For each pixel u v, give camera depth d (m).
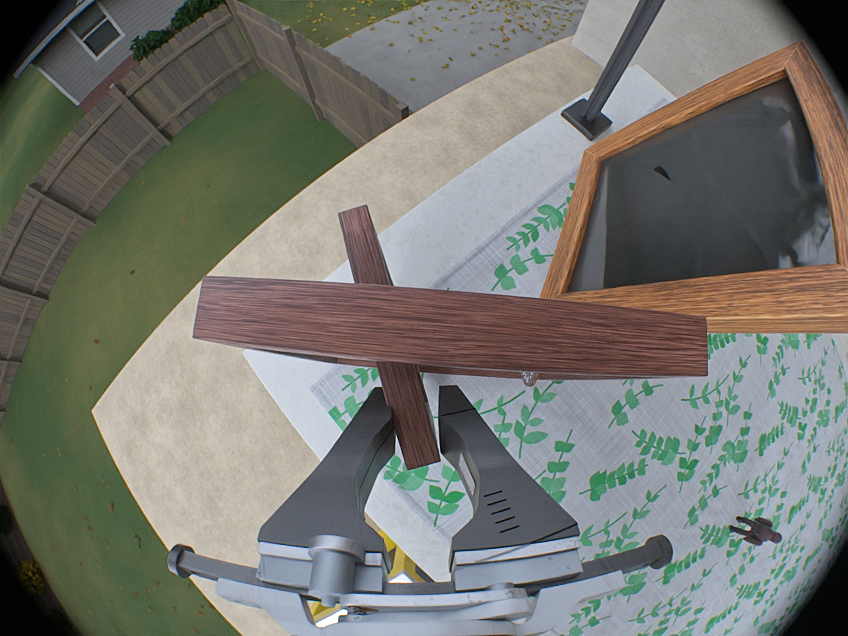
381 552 0.086
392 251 0.365
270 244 1.153
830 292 0.084
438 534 0.308
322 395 0.337
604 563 0.081
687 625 0.258
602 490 0.311
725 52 0.732
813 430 0.301
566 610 0.069
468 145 1.215
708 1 0.615
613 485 0.311
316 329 0.127
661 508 0.302
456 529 0.308
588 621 0.276
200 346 1.088
